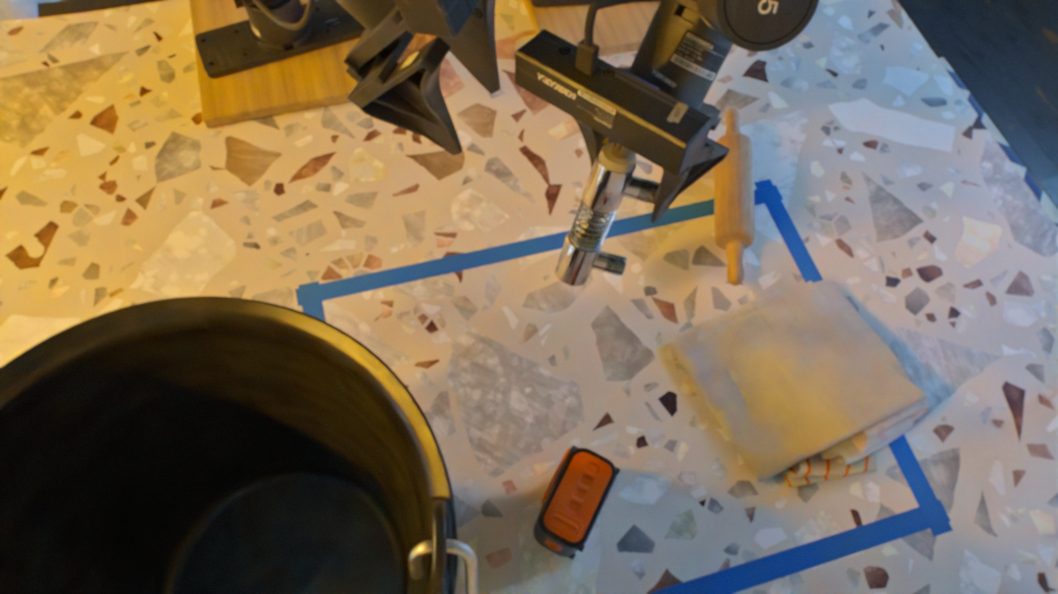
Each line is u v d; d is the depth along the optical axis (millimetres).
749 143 781
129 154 777
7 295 697
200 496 589
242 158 782
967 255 776
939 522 647
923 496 657
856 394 660
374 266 732
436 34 352
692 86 459
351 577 594
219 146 787
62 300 697
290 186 769
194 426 518
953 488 662
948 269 767
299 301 710
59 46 838
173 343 434
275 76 814
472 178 787
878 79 883
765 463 648
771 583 617
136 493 522
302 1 868
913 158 831
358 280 724
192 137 791
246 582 588
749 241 736
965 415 694
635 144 405
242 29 830
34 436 421
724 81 868
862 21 927
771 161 818
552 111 834
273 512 613
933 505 653
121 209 746
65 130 786
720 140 787
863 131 845
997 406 700
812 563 626
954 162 832
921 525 645
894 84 881
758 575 619
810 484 656
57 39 843
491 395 677
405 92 458
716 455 664
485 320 712
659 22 452
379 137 804
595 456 577
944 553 635
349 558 600
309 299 711
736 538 632
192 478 566
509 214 768
